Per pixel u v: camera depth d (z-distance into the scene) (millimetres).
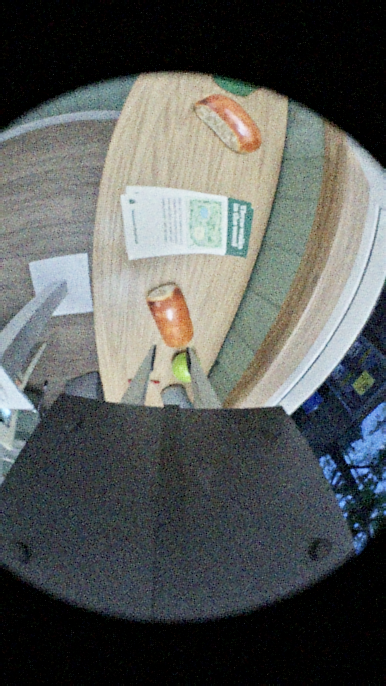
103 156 418
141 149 113
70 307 967
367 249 95
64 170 402
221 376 438
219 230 209
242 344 358
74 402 53
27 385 1283
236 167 148
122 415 51
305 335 197
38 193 434
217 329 379
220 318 359
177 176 155
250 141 87
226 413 55
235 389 377
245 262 280
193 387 119
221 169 151
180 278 276
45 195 464
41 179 380
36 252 667
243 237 222
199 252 229
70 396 55
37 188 409
